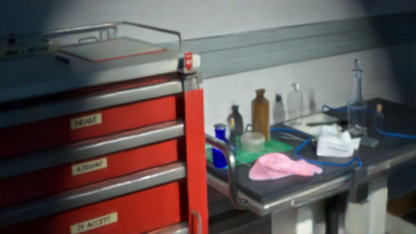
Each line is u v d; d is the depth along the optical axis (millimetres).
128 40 1750
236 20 2138
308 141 1971
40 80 1239
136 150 1413
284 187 1609
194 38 2039
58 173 1306
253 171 1719
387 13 2616
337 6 2422
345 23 2437
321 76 2433
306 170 1682
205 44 2052
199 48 2041
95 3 1817
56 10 1747
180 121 1464
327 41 2395
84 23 1807
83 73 1291
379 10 2580
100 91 1335
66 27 1775
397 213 2911
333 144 1814
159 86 1384
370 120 2185
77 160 1328
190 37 2038
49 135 1279
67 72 1310
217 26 2095
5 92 1188
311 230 1957
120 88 1362
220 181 1726
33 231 1293
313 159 1810
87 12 1807
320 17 2376
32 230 1291
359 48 2512
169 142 1463
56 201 1281
